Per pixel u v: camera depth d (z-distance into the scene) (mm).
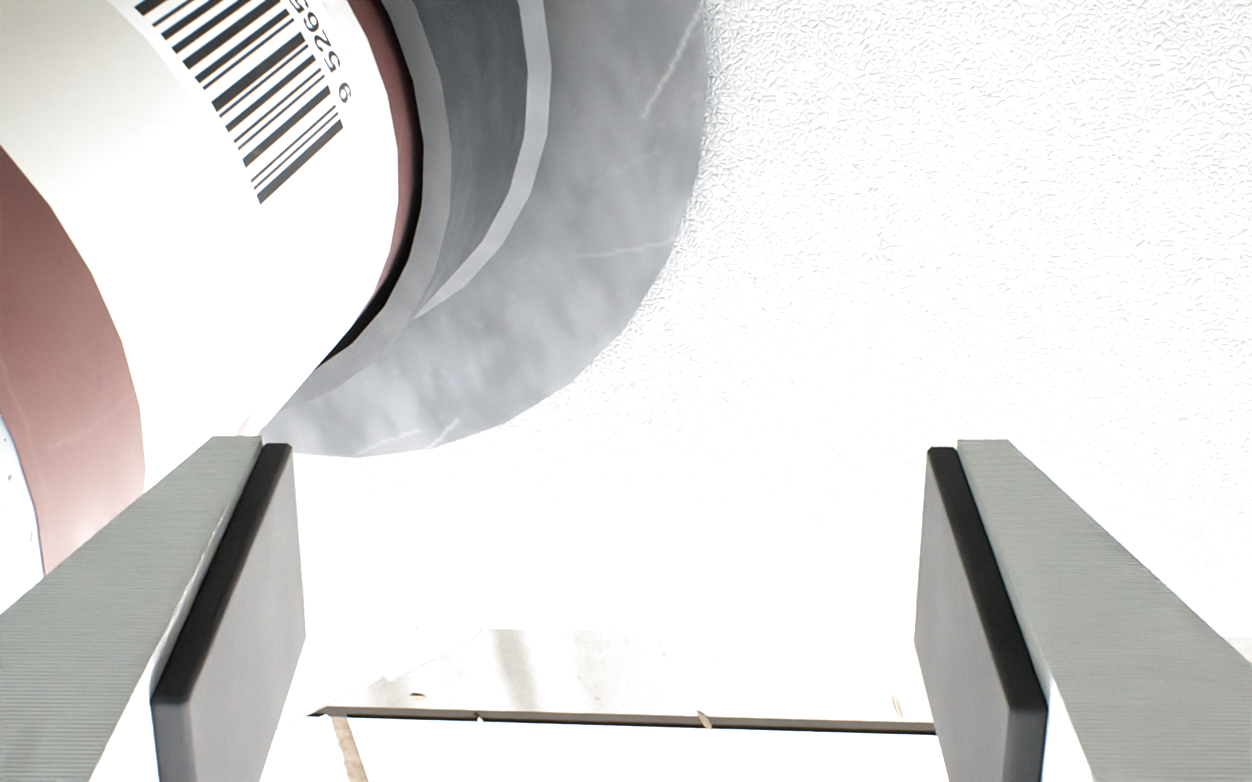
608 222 323
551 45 310
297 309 257
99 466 212
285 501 124
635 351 340
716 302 330
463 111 287
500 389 348
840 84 304
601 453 354
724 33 305
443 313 343
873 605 353
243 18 250
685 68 305
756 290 327
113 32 229
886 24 296
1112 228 302
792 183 315
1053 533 112
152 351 221
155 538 112
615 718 1396
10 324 198
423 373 351
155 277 222
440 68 279
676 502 355
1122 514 328
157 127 227
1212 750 90
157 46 233
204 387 234
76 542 210
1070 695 94
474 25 290
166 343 223
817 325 327
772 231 320
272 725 120
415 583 384
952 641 115
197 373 231
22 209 204
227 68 243
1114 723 92
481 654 1398
